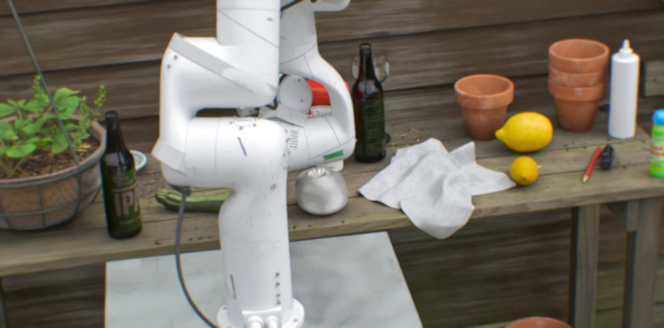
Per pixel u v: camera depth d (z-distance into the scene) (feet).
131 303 6.612
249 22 5.881
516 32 8.774
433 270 9.415
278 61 5.999
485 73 8.831
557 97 8.340
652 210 7.878
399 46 8.681
